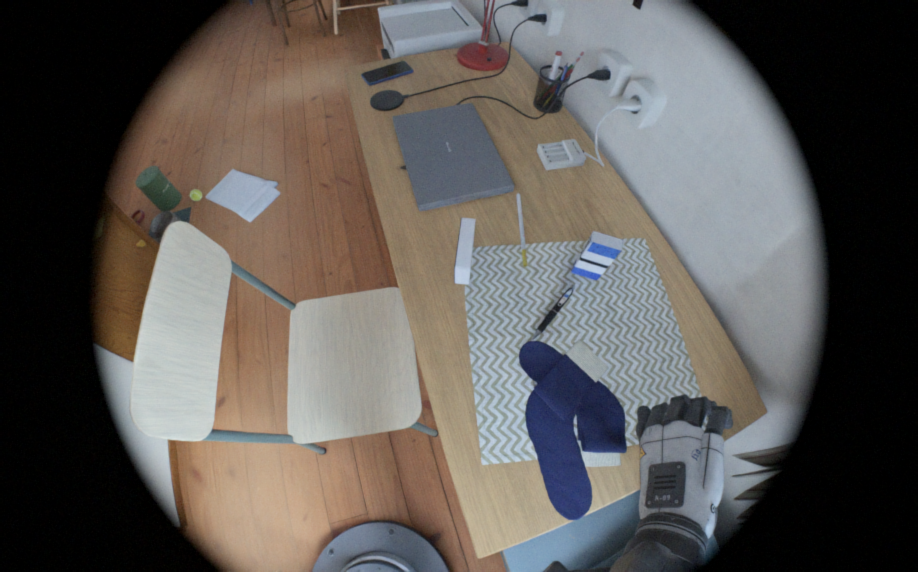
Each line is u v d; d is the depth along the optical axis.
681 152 0.603
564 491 0.459
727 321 0.605
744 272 0.541
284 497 1.057
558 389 0.519
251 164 1.799
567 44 0.822
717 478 0.225
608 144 0.808
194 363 0.510
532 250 0.652
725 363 0.549
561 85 0.842
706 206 0.586
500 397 0.523
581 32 0.753
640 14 0.565
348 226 1.591
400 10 1.203
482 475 0.472
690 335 0.574
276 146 1.867
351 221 1.605
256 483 1.073
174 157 1.856
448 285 0.616
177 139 1.942
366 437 1.161
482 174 0.717
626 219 0.694
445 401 0.521
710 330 0.578
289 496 1.060
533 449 0.488
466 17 1.143
